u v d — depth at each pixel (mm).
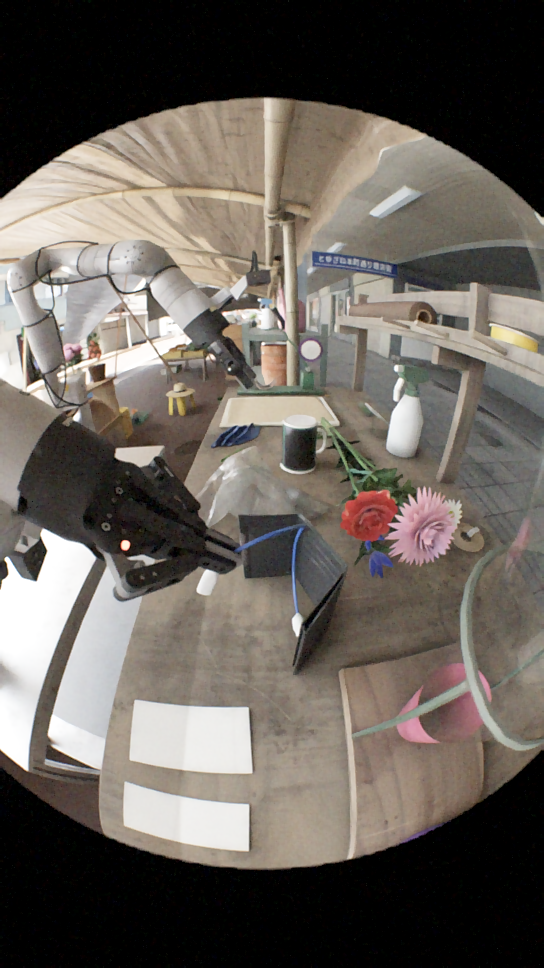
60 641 356
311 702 215
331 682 232
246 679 240
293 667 251
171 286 367
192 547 189
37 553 202
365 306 725
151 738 172
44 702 252
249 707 213
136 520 162
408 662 227
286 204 694
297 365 1189
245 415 832
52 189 297
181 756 160
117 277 4209
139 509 166
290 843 67
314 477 557
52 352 500
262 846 64
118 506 165
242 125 178
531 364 178
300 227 960
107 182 448
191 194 667
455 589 309
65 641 372
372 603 312
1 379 113
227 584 347
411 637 264
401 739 155
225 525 444
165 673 240
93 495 138
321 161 339
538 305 186
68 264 317
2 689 219
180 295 379
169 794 118
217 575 238
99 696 568
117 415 2248
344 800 114
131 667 240
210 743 176
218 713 205
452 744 129
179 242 1572
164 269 367
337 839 63
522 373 197
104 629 779
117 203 729
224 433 703
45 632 357
